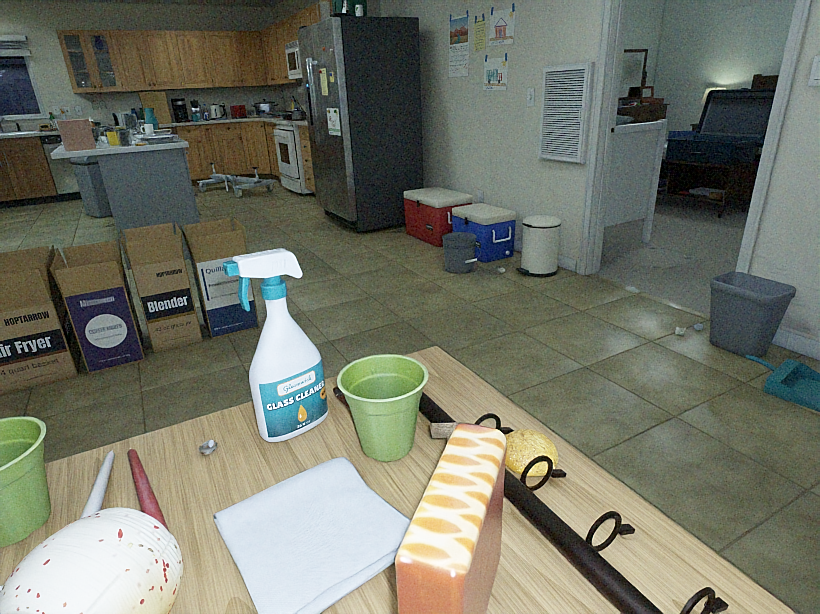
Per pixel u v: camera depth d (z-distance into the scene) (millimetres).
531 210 3726
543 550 529
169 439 733
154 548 438
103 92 7011
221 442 721
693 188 5130
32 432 603
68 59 6687
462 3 3890
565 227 3464
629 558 516
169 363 2528
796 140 2167
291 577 500
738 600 469
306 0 6619
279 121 6513
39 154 6639
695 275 3305
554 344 2525
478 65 3887
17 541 569
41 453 574
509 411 757
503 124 3786
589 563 476
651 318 2746
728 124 4775
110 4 6961
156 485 646
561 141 3271
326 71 4255
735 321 2299
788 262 2299
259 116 7766
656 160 3760
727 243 3896
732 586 482
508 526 560
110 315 2421
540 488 610
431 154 4766
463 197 4103
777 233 2313
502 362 2385
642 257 3685
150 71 7156
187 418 2083
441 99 4422
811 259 2217
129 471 673
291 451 695
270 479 646
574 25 3033
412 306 3050
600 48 2894
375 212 4633
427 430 724
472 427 458
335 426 743
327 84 4300
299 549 533
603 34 2857
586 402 2057
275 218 5418
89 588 387
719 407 1985
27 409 2202
